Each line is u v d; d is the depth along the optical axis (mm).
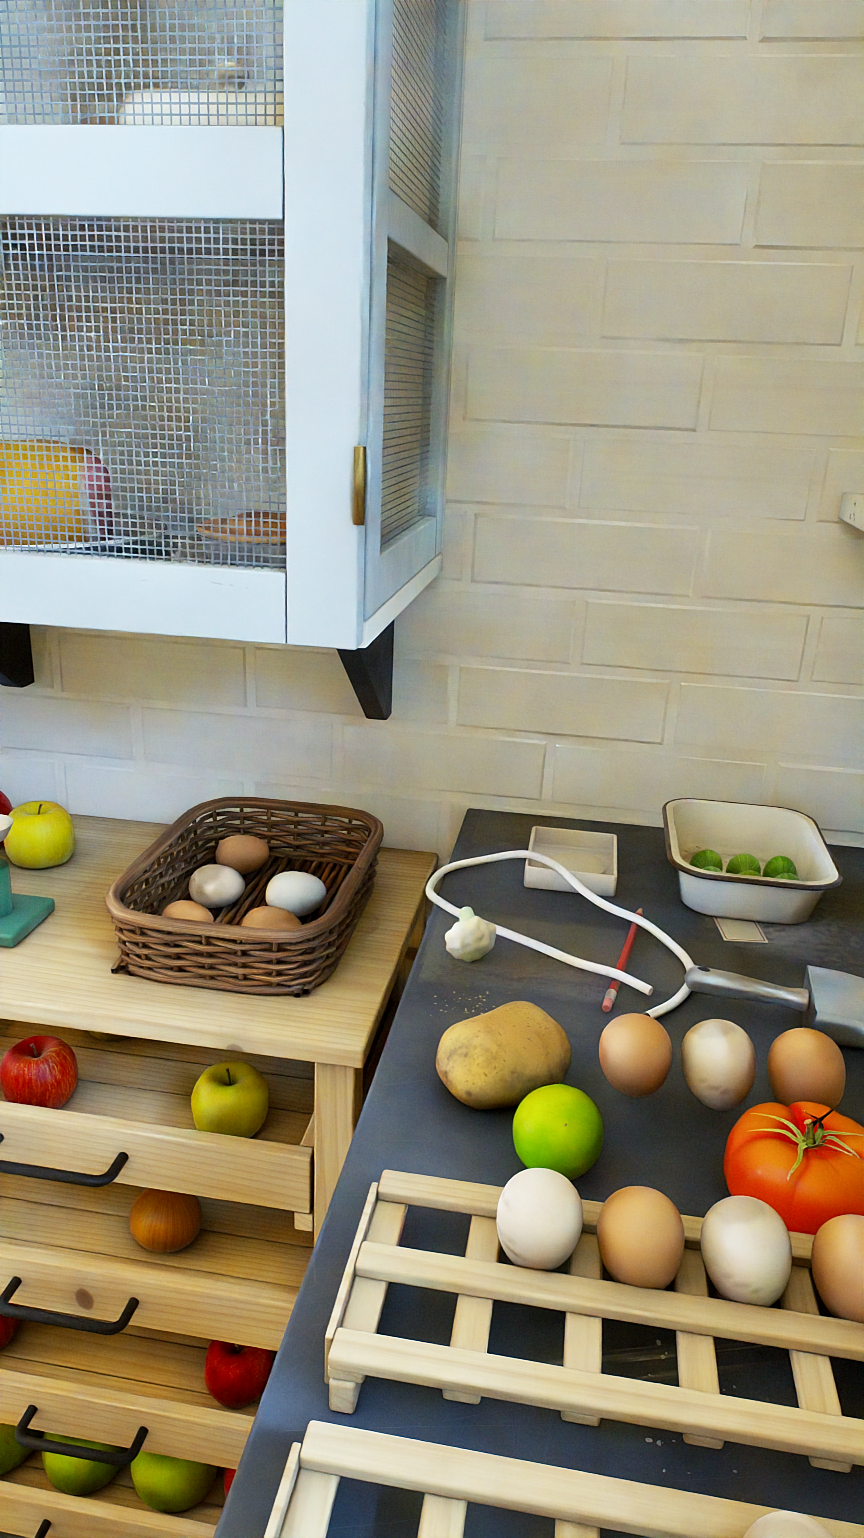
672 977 833
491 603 1078
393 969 944
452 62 877
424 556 957
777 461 987
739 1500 439
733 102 897
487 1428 465
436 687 1118
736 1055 621
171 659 1158
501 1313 523
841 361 950
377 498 730
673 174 923
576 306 972
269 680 1148
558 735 1115
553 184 941
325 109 610
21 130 642
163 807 1224
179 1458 1142
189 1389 1113
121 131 633
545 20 900
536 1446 458
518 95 923
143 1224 1043
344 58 600
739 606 1039
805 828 1022
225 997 888
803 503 996
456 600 1083
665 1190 609
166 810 1224
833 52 875
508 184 947
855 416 963
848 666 1039
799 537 1005
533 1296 494
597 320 974
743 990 761
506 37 909
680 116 907
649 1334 515
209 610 727
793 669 1048
